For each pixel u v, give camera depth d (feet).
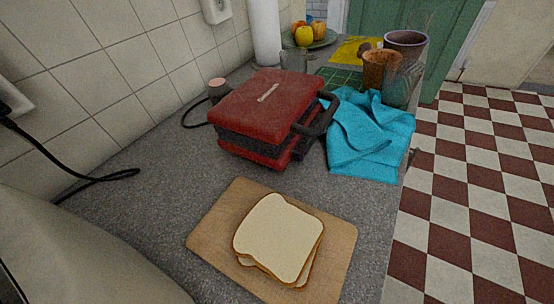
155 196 1.304
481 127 5.612
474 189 4.373
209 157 1.502
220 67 2.274
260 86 1.418
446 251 3.610
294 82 1.417
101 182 1.423
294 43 2.862
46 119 1.218
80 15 1.213
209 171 1.409
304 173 1.330
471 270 3.388
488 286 3.225
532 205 4.037
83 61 1.284
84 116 1.368
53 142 1.274
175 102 1.921
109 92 1.450
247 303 0.879
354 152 1.363
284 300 0.844
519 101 6.228
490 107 6.150
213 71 2.205
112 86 1.455
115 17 1.356
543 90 6.497
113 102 1.489
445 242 3.711
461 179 4.564
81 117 1.356
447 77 7.336
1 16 0.984
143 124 1.724
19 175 1.190
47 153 1.120
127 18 1.413
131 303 0.502
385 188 1.205
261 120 1.152
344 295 0.870
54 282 0.418
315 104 1.554
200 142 1.625
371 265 0.939
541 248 3.520
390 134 1.434
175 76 1.845
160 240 1.103
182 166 1.463
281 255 0.884
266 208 1.043
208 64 2.120
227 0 1.929
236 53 2.425
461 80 7.196
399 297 3.223
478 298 3.134
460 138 5.402
